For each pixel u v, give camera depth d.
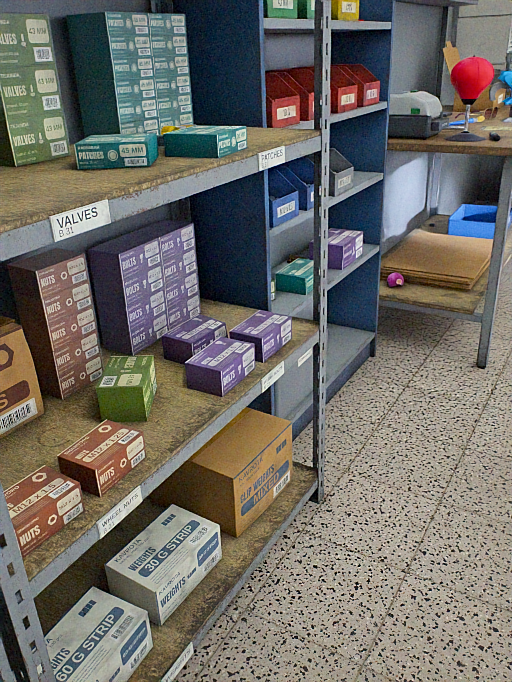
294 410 2.026
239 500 1.488
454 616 1.420
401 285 2.675
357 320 2.570
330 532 1.679
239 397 1.254
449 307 2.441
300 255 2.303
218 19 1.422
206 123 1.550
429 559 1.579
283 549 1.628
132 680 1.198
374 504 1.774
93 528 0.931
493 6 3.367
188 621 1.317
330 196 1.942
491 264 2.288
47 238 0.747
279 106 1.534
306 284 1.925
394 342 2.725
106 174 0.953
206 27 1.446
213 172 1.017
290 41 1.981
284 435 1.624
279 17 1.453
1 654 0.813
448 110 3.216
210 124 1.545
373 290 2.475
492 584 1.499
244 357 1.294
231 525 1.524
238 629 1.409
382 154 2.236
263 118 1.468
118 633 1.174
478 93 2.171
